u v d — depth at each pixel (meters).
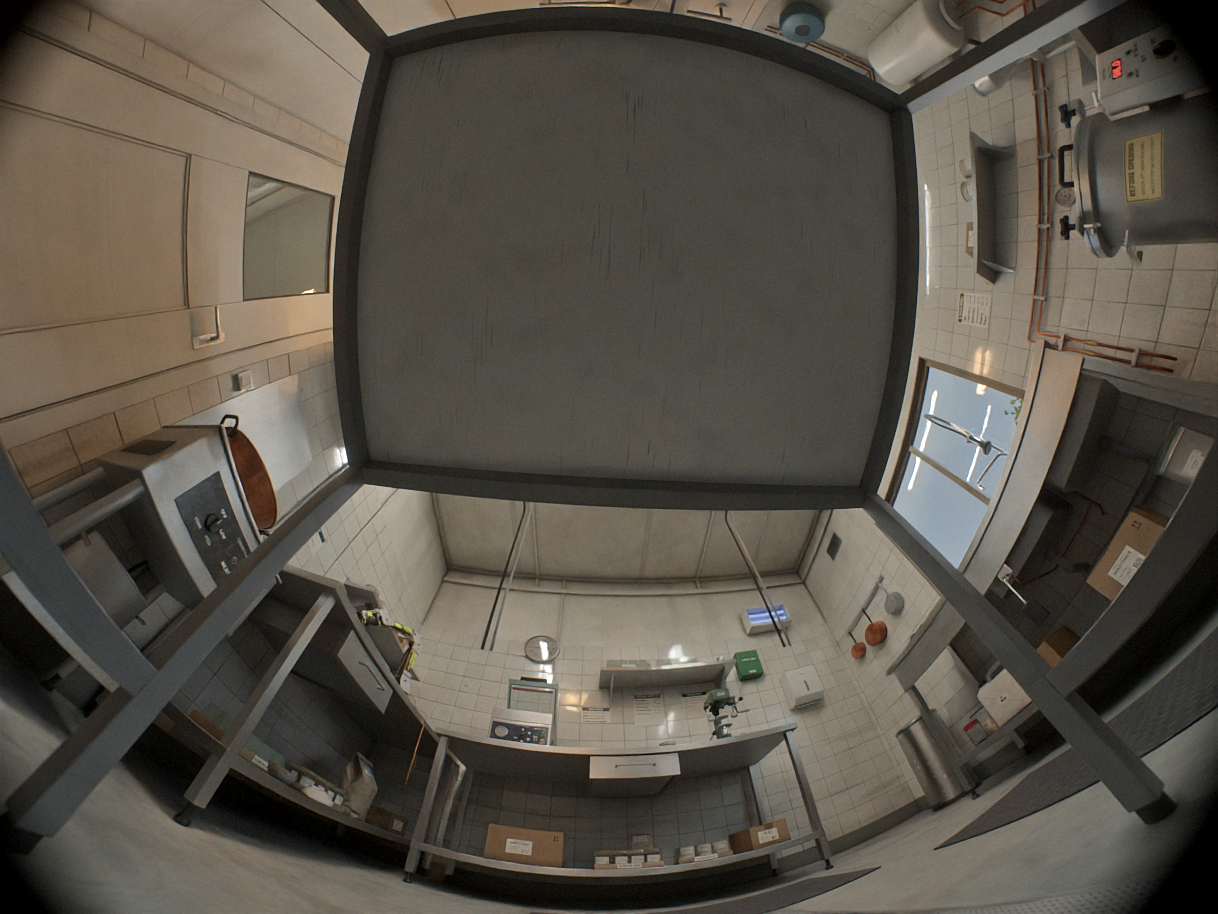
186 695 0.444
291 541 0.444
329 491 0.584
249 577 0.328
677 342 0.637
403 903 0.293
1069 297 0.501
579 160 0.503
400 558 2.458
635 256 0.578
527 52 0.383
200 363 0.678
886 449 0.661
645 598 3.252
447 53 0.368
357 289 0.585
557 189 0.528
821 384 0.655
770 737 1.274
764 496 0.706
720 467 0.729
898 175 0.426
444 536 3.330
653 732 1.897
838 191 0.484
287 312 1.139
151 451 0.369
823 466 0.726
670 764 1.186
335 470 1.684
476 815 1.200
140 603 0.290
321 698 1.189
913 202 0.427
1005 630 0.239
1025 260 0.687
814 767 1.374
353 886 0.280
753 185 0.505
